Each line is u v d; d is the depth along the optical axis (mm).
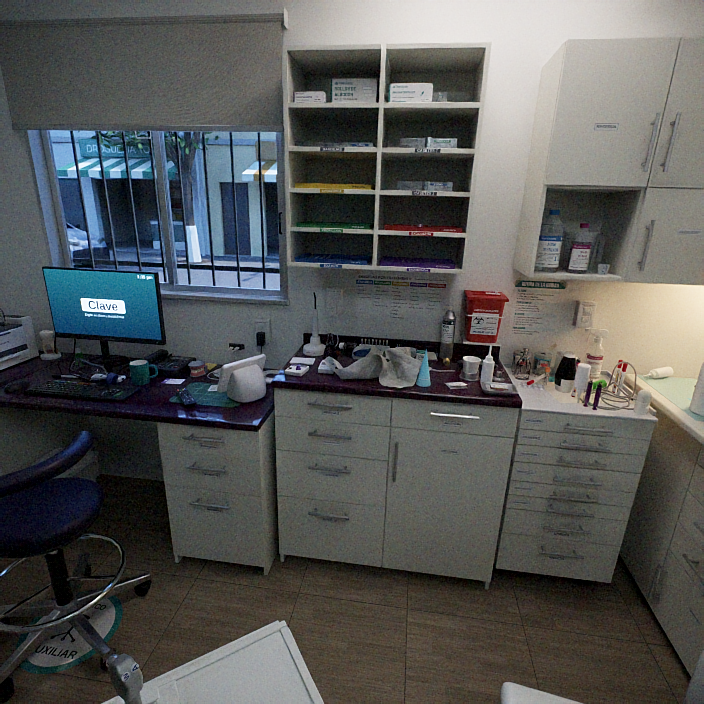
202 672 554
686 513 1549
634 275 1542
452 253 1885
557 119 1427
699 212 1453
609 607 1778
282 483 1800
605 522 1686
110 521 2171
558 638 1642
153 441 2436
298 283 2033
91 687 1429
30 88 1883
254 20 1685
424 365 1608
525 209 1730
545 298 1896
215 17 1700
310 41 1718
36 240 2153
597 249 1791
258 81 1748
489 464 1639
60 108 1891
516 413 1560
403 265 1671
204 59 1750
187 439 1650
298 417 1692
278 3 1693
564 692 1457
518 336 1964
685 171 1422
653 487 1761
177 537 1862
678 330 1861
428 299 1970
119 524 2153
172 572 1883
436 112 1553
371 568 1935
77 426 2337
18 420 1976
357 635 1630
